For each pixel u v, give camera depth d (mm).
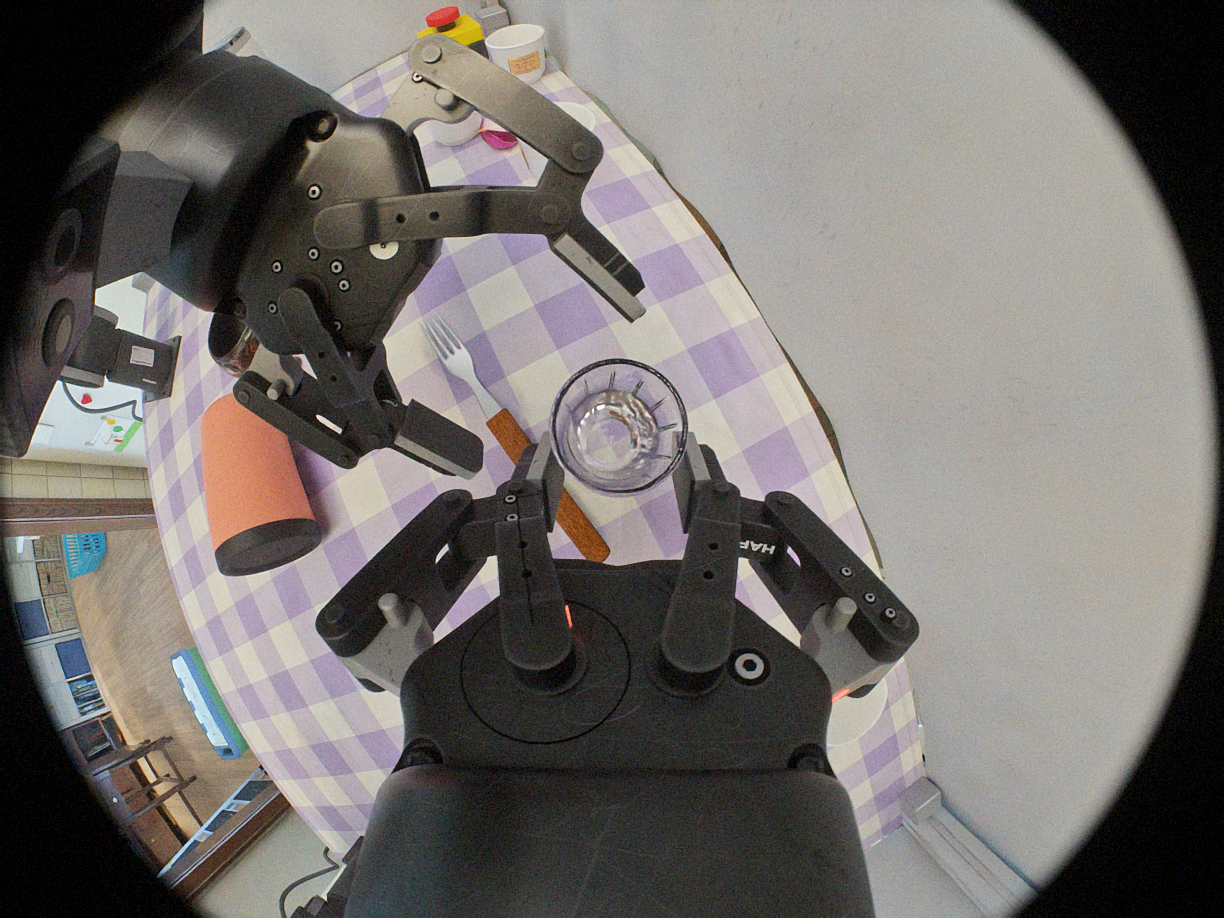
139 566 1027
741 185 206
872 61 71
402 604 81
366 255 84
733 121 169
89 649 967
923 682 228
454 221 80
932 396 153
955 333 121
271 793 686
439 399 263
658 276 268
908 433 181
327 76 263
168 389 261
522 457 137
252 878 311
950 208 88
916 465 180
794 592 92
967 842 137
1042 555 100
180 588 253
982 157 62
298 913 97
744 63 127
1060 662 86
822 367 234
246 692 246
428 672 60
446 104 62
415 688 56
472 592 255
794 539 91
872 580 74
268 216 64
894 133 88
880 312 159
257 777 964
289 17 142
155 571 1027
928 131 74
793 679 57
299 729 245
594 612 74
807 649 75
